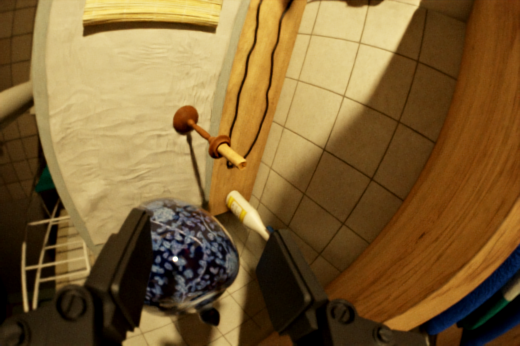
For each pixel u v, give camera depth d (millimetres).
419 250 103
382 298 102
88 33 131
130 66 213
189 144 379
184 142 367
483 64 66
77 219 237
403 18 222
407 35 231
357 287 194
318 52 411
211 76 329
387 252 192
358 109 369
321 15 370
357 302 145
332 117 424
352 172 405
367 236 383
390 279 118
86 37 132
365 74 336
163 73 262
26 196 455
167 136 332
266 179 634
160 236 226
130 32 181
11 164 328
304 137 496
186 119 326
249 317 569
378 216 359
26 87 196
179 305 198
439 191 129
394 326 62
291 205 566
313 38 410
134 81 232
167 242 222
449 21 141
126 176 301
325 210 475
